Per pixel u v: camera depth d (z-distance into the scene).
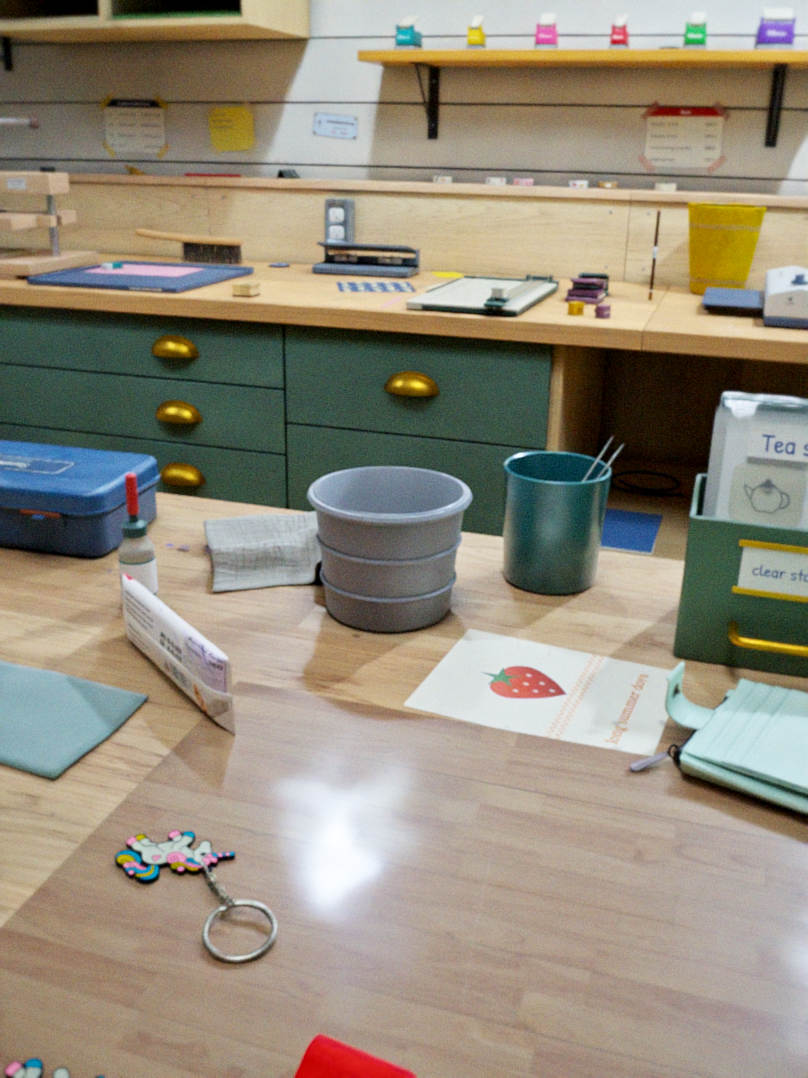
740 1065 0.355
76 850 0.457
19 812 0.484
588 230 2.212
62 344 2.047
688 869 0.452
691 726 0.544
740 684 0.583
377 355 1.849
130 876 0.439
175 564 0.768
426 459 1.889
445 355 1.810
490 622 0.685
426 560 0.646
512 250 2.277
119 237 2.564
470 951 0.404
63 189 2.142
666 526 2.011
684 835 0.475
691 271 2.062
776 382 2.285
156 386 2.013
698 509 0.693
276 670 0.619
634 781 0.515
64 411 2.101
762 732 0.529
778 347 1.611
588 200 2.191
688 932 0.416
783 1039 0.365
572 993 0.385
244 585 0.730
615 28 2.150
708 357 2.312
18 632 0.659
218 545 0.787
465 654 0.641
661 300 1.986
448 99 2.304
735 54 1.941
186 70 2.467
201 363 1.965
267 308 1.857
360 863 0.453
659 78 2.157
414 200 2.306
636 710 0.581
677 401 2.367
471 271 2.321
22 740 0.536
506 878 0.445
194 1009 0.374
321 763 0.525
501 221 2.263
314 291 1.999
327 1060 0.273
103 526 0.767
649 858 0.459
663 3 2.106
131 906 0.424
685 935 0.414
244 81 2.433
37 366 2.098
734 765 0.502
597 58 2.018
